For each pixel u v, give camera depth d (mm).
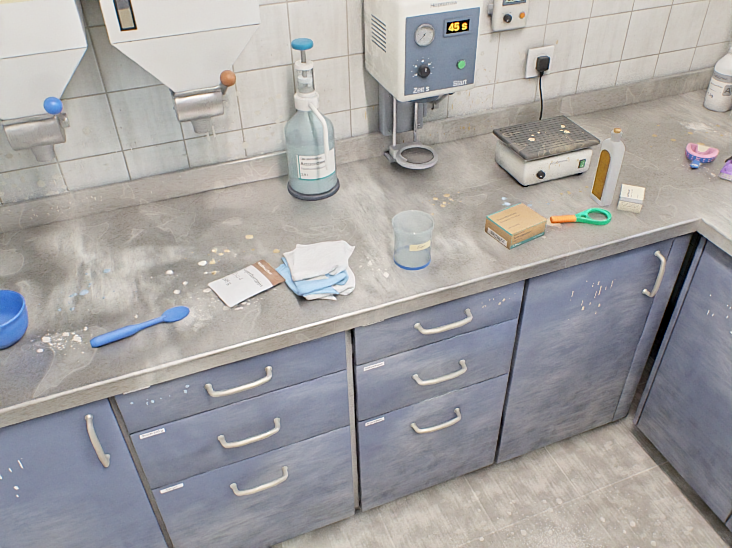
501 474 2065
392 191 1712
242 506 1616
